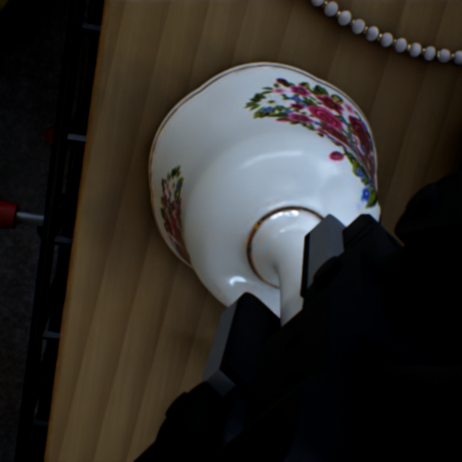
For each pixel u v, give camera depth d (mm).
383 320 104
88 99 350
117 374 289
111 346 286
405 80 263
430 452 65
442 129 269
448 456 62
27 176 939
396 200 275
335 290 98
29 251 967
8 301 985
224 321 162
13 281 977
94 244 274
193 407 127
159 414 295
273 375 90
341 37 258
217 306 284
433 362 117
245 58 258
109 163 266
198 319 285
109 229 273
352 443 72
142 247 275
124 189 269
